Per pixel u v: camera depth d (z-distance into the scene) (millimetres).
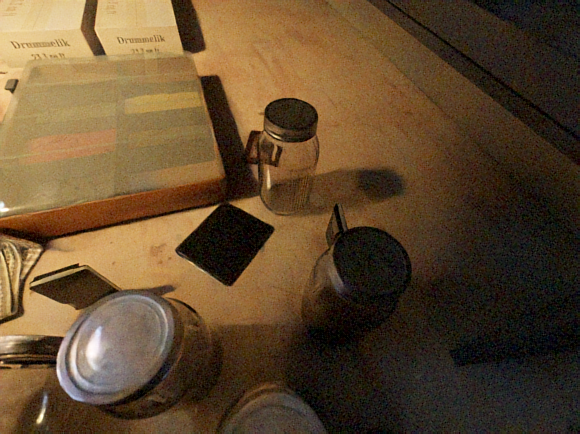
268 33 882
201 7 954
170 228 428
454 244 463
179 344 189
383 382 332
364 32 940
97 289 328
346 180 527
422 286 412
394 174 550
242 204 469
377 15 861
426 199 518
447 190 538
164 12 715
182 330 196
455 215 501
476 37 231
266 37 863
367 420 308
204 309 362
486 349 298
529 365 360
